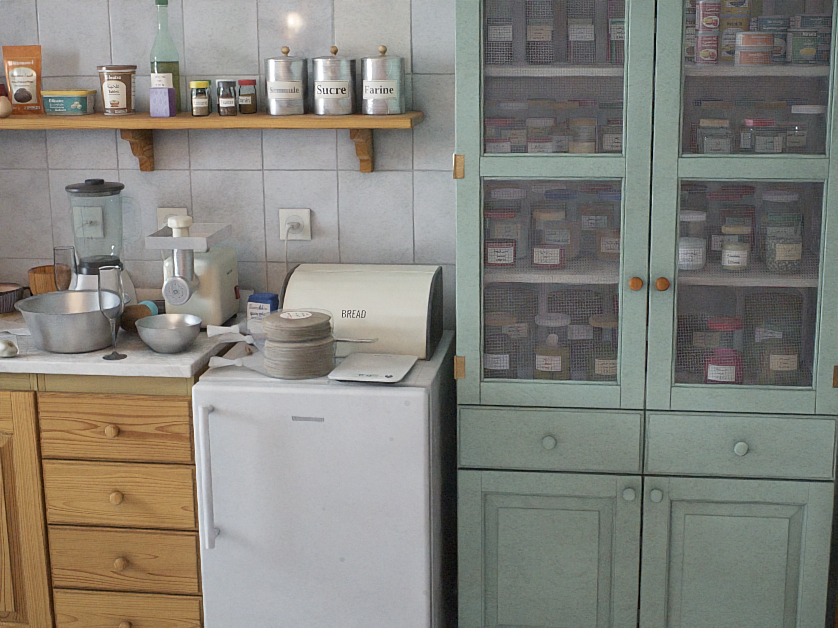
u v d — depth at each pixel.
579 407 3.052
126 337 3.288
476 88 2.907
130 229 3.573
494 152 2.945
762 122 2.849
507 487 3.104
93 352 3.144
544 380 3.039
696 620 3.114
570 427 3.050
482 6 2.870
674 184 2.893
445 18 3.331
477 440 3.088
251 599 3.070
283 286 3.245
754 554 3.058
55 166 3.563
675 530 3.080
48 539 3.198
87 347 3.134
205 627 3.105
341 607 3.042
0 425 3.142
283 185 3.486
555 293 2.997
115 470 3.125
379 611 3.031
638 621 3.199
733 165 2.867
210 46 3.431
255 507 3.016
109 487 3.137
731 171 2.870
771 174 2.860
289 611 3.063
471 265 2.997
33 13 3.477
